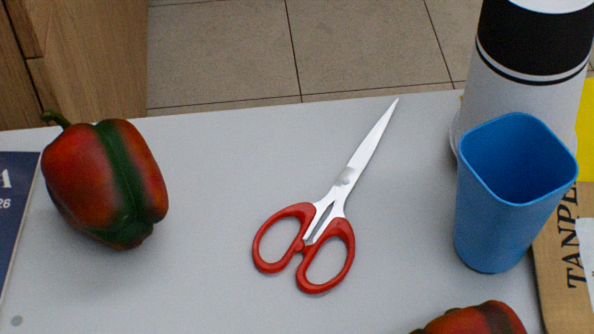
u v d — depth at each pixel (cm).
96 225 49.4
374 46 174.1
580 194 54.8
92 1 98.3
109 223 49.3
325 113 62.0
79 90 85.2
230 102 163.2
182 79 167.4
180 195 56.9
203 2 183.3
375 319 50.7
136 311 50.9
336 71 169.1
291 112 62.0
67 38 81.1
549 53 46.0
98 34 100.8
